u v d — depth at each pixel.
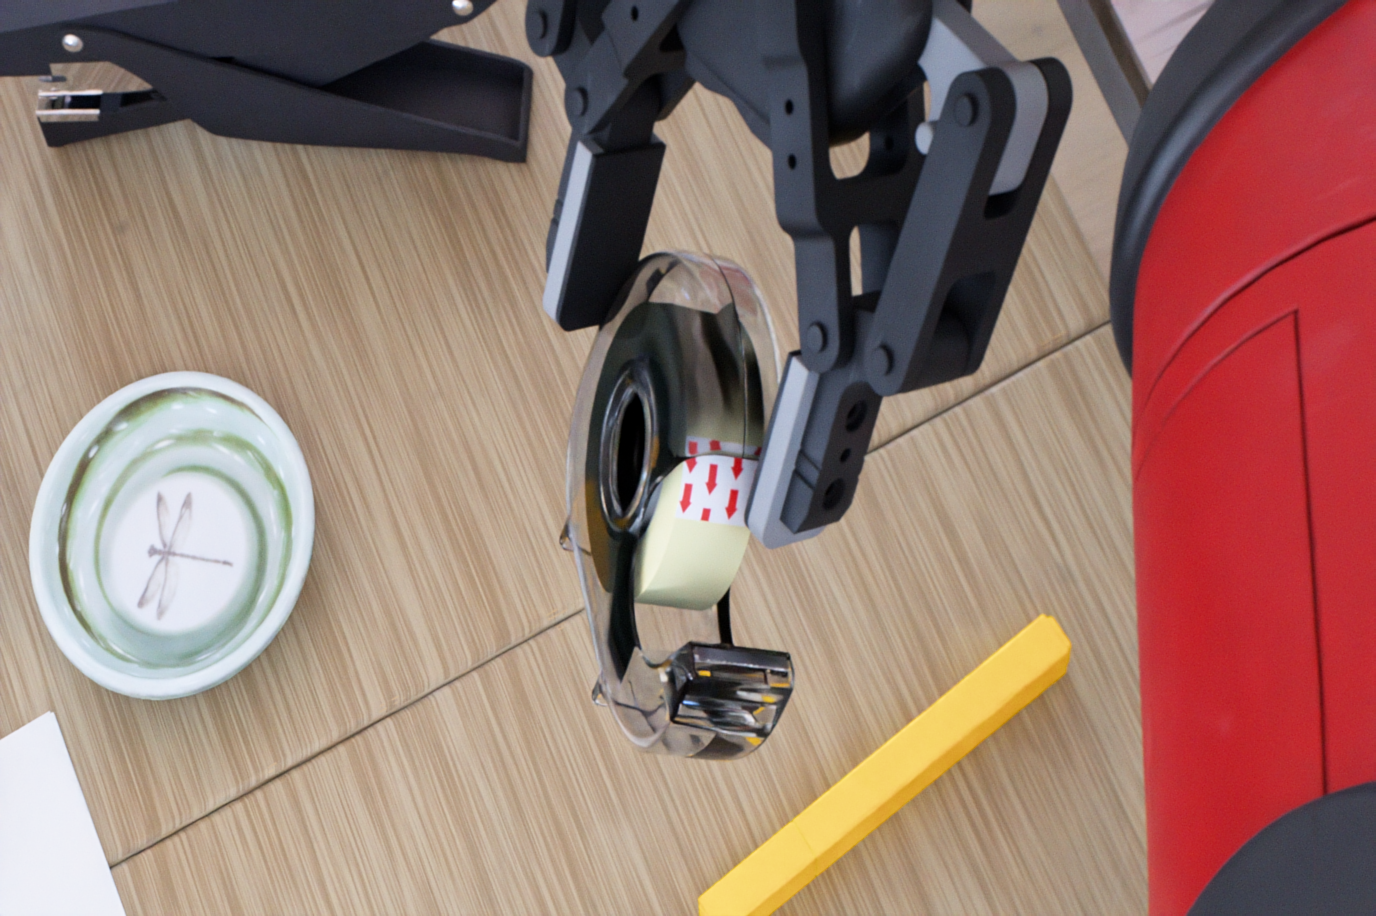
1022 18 1.914
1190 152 0.388
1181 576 0.365
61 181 1.071
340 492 1.007
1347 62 0.366
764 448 0.656
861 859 0.929
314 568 0.999
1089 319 0.978
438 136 1.032
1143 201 0.394
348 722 0.978
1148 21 1.061
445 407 1.011
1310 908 0.323
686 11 0.655
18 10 1.025
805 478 0.653
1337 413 0.348
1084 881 0.914
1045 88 0.595
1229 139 0.380
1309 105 0.368
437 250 1.032
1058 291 0.983
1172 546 0.369
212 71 1.022
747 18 0.639
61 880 0.974
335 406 1.019
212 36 1.010
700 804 0.945
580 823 0.951
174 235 1.054
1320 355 0.352
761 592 0.966
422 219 1.038
